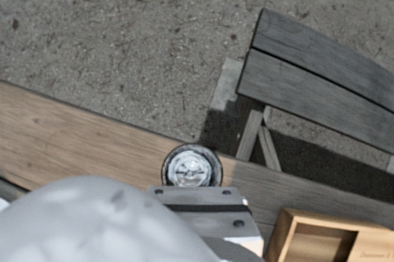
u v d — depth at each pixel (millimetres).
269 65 764
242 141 801
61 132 411
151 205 59
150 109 1166
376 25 1277
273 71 766
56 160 411
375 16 1281
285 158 1238
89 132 416
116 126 421
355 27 1265
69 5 1110
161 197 196
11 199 403
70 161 414
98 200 52
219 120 1200
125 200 55
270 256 433
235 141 855
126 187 62
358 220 467
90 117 416
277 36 764
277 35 764
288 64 771
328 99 788
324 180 1266
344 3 1255
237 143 828
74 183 57
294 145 1241
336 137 1266
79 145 415
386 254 436
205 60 1185
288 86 772
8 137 400
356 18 1265
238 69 1198
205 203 188
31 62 1099
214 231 148
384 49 1291
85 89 1133
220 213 172
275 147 1231
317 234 460
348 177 1278
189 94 1182
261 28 758
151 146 428
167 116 1175
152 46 1159
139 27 1150
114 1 1133
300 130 1241
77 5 1114
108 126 420
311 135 1250
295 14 1225
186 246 53
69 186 55
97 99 1140
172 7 1162
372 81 806
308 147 1250
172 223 57
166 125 1176
